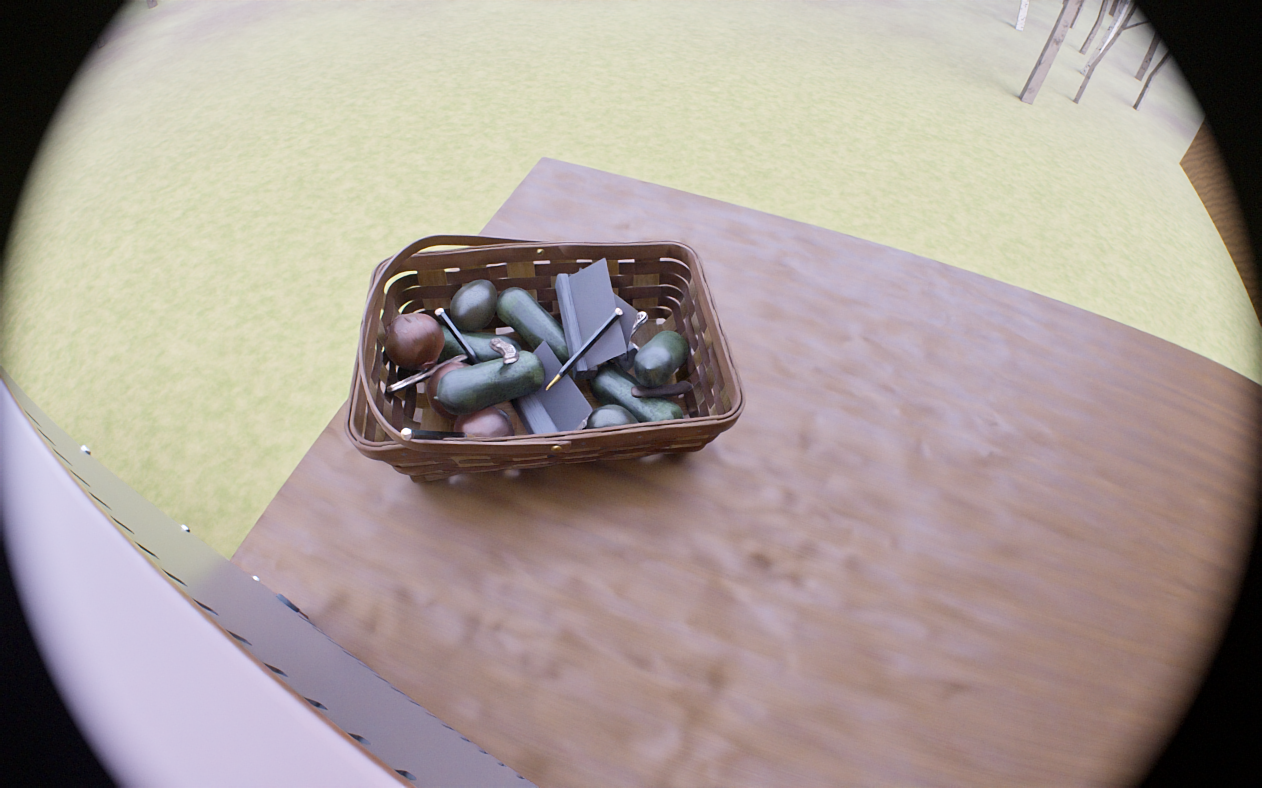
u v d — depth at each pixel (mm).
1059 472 751
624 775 515
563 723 540
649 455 715
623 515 676
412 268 741
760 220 1041
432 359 704
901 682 579
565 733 534
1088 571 663
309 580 602
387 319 715
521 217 1000
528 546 645
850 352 858
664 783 513
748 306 903
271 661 171
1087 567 666
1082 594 644
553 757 521
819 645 599
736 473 720
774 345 856
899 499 712
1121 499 730
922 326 904
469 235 739
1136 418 822
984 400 820
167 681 103
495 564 630
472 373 641
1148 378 878
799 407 789
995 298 962
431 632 582
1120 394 850
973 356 873
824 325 889
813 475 725
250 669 107
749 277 944
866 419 784
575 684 562
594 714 547
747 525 678
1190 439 804
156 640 107
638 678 570
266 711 102
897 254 1012
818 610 622
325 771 97
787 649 595
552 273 790
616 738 535
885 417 789
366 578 610
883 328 894
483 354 744
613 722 543
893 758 533
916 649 600
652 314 852
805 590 635
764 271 956
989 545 680
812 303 917
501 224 985
